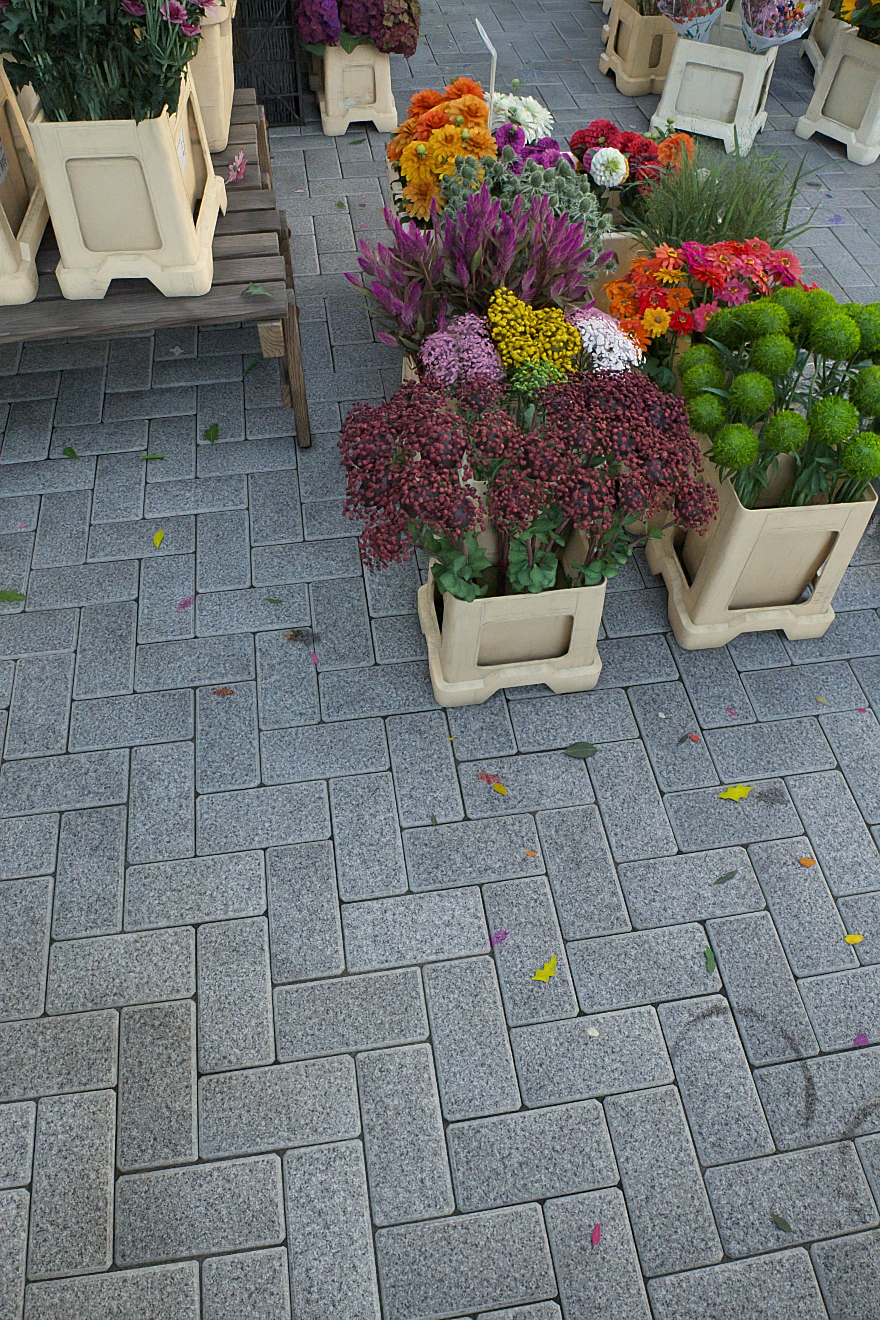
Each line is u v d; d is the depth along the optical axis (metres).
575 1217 1.096
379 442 1.228
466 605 1.354
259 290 1.631
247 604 1.673
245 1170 1.122
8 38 1.262
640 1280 1.057
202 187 1.849
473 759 1.490
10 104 1.613
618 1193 1.113
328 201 2.582
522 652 1.515
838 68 2.741
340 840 1.395
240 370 2.094
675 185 1.762
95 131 1.418
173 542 1.764
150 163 1.463
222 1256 1.067
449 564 1.303
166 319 1.606
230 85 2.081
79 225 1.541
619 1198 1.109
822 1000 1.259
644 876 1.368
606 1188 1.120
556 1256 1.071
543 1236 1.084
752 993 1.265
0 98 1.567
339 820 1.416
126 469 1.889
